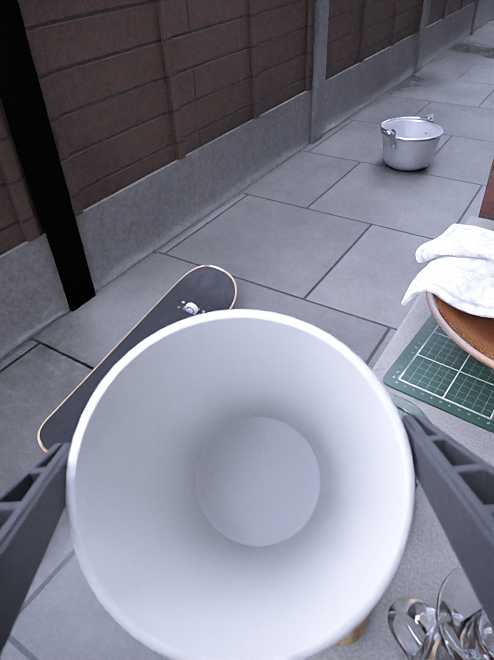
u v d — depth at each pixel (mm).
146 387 142
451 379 568
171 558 152
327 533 170
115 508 136
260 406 206
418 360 593
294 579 153
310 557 164
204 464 219
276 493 214
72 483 118
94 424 125
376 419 128
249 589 153
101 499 130
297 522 210
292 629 117
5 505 101
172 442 181
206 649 110
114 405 131
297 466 216
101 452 131
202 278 1657
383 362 597
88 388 1291
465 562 91
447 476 99
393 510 119
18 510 99
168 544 159
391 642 369
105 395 125
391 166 2523
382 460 130
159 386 148
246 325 131
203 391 173
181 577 146
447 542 426
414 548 423
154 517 161
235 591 150
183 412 176
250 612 134
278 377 167
